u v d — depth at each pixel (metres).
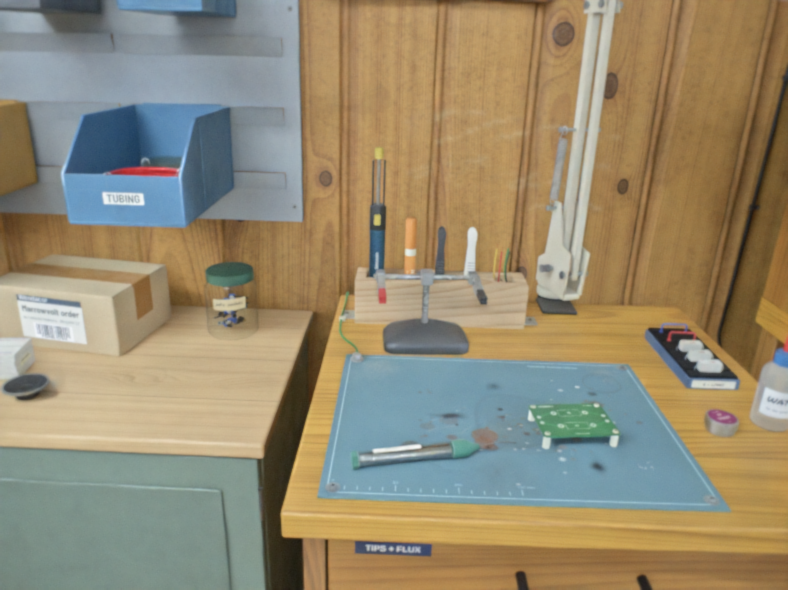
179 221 0.765
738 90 0.936
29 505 0.747
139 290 0.926
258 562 0.775
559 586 0.507
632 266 1.043
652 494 0.487
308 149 0.984
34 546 0.771
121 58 0.928
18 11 0.835
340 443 0.540
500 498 0.478
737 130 0.958
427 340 0.711
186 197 0.767
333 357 0.697
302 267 1.056
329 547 0.498
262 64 0.927
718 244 1.029
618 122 0.958
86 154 0.799
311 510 0.462
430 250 1.040
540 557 0.496
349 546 0.496
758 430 0.581
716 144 0.966
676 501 0.480
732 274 1.043
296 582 1.045
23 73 0.938
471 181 0.996
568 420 0.560
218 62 0.928
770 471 0.522
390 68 0.937
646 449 0.544
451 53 0.930
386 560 0.501
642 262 1.042
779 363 0.565
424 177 0.996
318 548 0.498
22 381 0.793
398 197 1.009
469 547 0.494
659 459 0.531
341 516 0.459
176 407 0.774
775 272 0.835
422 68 0.936
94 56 0.928
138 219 0.765
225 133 0.924
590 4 0.727
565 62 0.928
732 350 1.094
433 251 1.043
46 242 1.049
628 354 0.726
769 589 0.504
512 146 0.975
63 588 0.796
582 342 0.753
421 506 0.470
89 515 0.751
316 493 0.481
